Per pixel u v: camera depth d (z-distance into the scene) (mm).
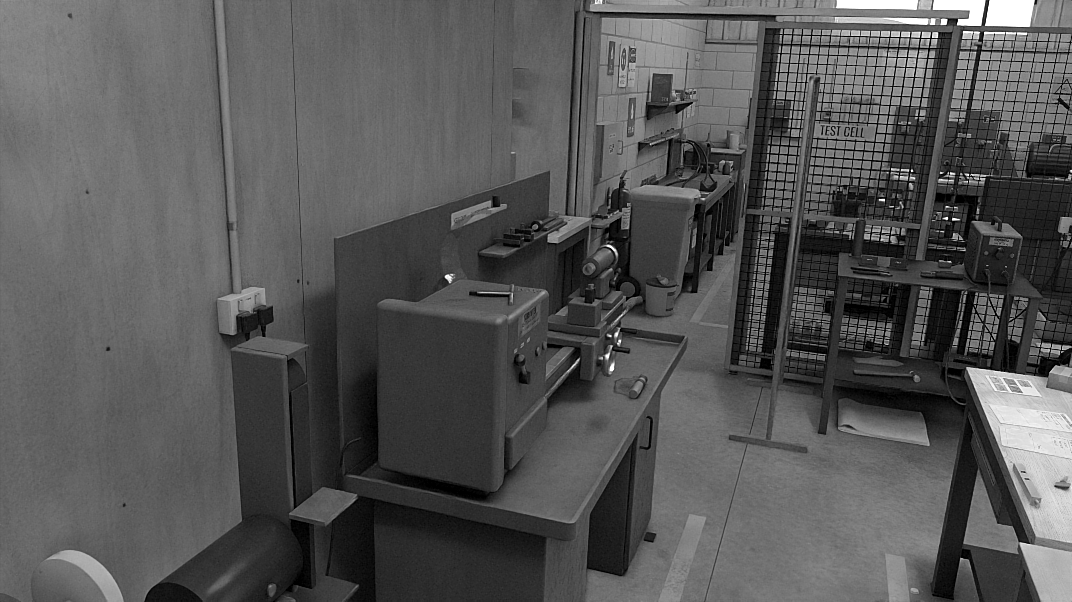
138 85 1522
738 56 9445
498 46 3055
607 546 3080
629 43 6274
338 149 2157
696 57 9072
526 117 5221
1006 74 8642
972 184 8247
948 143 8763
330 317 2221
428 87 2581
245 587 1410
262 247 1915
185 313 1708
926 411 4742
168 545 1746
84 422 1502
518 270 3063
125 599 1650
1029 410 2529
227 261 1808
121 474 1599
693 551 3270
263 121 1863
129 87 1503
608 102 5919
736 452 4136
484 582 2064
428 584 2122
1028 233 4604
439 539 2076
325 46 2048
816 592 3044
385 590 2173
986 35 8643
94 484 1541
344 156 2188
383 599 2183
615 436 2423
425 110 2582
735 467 3979
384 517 2116
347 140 2192
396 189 2471
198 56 1653
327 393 2254
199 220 1712
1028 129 8698
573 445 2355
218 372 1826
